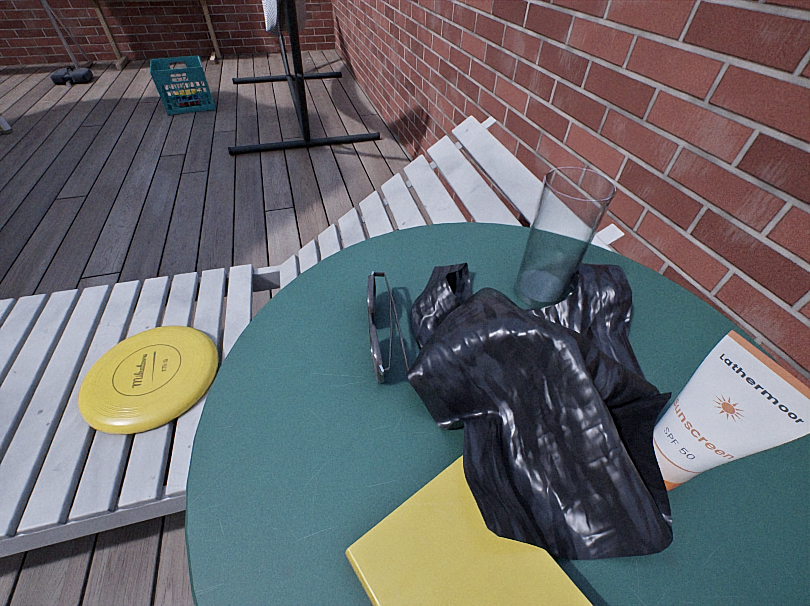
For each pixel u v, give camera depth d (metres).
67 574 0.833
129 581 0.826
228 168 2.172
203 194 1.966
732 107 0.616
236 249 1.650
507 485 0.293
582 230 0.591
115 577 0.831
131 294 0.997
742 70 0.593
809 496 0.306
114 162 2.198
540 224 0.641
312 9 3.857
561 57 0.957
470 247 0.530
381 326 0.424
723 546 0.280
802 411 0.208
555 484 0.298
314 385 0.370
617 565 0.271
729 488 0.309
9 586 0.816
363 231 0.941
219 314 0.954
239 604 0.251
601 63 0.844
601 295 0.414
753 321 0.648
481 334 0.327
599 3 0.818
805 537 0.286
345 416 0.347
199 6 3.595
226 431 0.335
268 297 1.447
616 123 0.837
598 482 0.276
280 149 2.361
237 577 0.261
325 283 0.472
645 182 0.796
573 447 0.286
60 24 3.410
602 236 0.589
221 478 0.307
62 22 3.405
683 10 0.658
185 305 0.973
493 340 0.324
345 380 0.374
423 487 0.285
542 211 0.653
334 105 2.936
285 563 0.268
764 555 0.277
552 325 0.318
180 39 3.721
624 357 0.396
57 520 0.626
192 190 1.992
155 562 0.852
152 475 0.678
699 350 0.409
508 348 0.324
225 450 0.323
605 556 0.271
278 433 0.335
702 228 0.701
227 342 0.892
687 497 0.304
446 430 0.340
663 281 0.488
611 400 0.319
